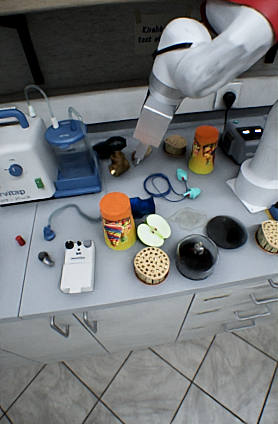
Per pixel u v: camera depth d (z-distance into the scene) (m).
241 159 0.713
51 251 0.563
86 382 1.090
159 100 0.408
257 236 0.556
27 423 0.989
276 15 0.275
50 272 0.527
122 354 1.167
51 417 1.002
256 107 0.877
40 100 0.689
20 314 0.466
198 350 1.165
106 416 1.001
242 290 0.653
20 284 0.509
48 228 0.577
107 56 0.687
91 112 0.744
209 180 0.704
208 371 1.101
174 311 0.698
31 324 0.603
